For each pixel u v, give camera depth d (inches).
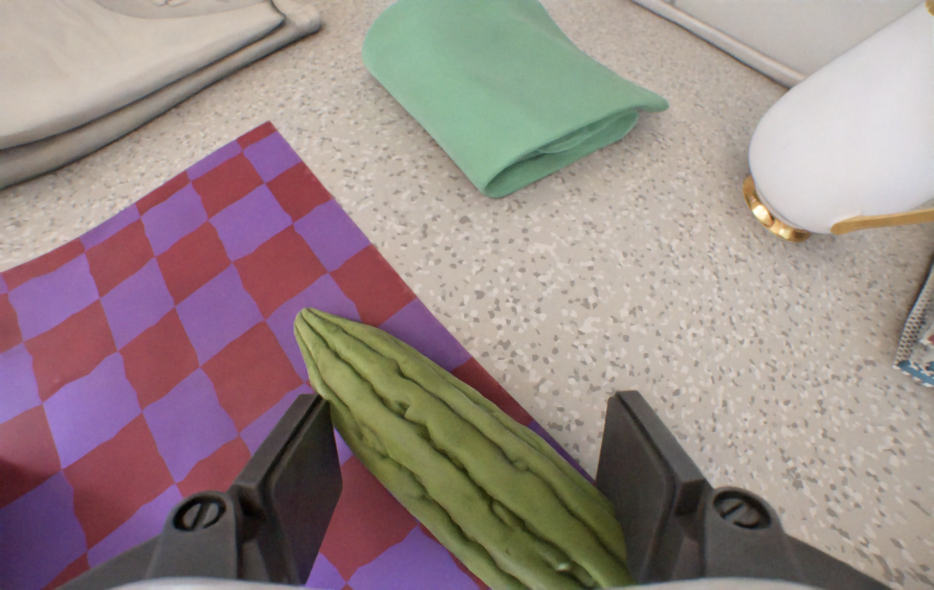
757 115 9.01
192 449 4.55
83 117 6.39
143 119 7.33
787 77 9.69
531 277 6.10
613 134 7.65
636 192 7.10
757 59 9.99
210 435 4.66
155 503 4.18
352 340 4.26
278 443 3.03
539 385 5.33
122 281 5.61
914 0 7.98
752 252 6.68
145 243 5.98
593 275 6.19
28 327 5.13
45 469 4.27
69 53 7.75
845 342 5.89
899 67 4.50
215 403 4.87
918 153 4.63
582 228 6.60
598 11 11.00
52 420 4.53
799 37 9.21
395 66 6.94
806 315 6.11
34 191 6.44
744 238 6.83
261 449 2.93
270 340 5.36
